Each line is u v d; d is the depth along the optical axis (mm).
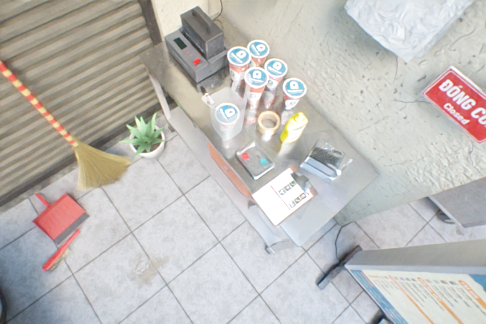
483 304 779
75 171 1899
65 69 1366
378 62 890
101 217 1803
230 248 1787
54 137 1648
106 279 1677
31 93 1244
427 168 987
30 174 1767
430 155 943
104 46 1412
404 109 917
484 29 622
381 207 1359
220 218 1850
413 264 960
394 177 1154
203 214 1852
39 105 1286
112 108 1798
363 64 941
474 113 719
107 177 1802
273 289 1718
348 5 782
